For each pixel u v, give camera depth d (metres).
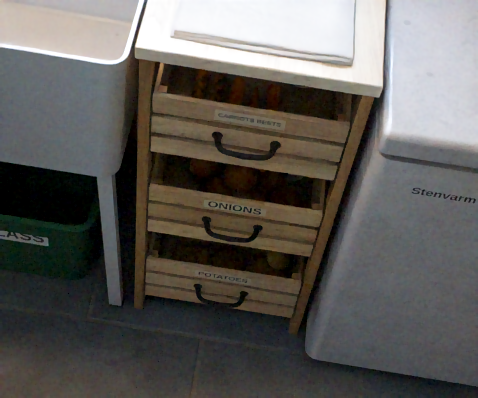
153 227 1.916
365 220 1.663
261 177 1.993
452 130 1.484
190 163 2.016
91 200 2.377
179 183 2.018
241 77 1.861
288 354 2.168
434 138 1.471
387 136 1.472
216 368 2.127
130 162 2.476
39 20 1.973
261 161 1.696
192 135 1.661
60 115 1.614
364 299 1.879
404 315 1.909
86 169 1.746
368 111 1.550
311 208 1.821
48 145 1.696
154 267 2.042
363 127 1.583
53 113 1.612
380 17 1.576
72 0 1.969
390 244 1.711
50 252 2.118
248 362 2.144
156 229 1.920
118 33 1.974
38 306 2.179
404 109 1.502
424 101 1.518
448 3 1.679
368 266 1.780
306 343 2.112
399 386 2.147
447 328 1.928
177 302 2.223
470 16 1.663
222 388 2.097
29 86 1.558
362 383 2.144
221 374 2.118
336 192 1.738
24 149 1.717
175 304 2.219
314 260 1.934
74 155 1.712
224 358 2.144
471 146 1.470
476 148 1.470
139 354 2.128
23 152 1.726
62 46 1.932
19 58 1.500
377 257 1.751
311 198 2.025
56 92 1.561
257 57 1.485
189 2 1.539
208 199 1.812
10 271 2.230
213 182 1.953
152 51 1.474
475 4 1.685
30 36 1.940
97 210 2.037
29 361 2.090
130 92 1.678
